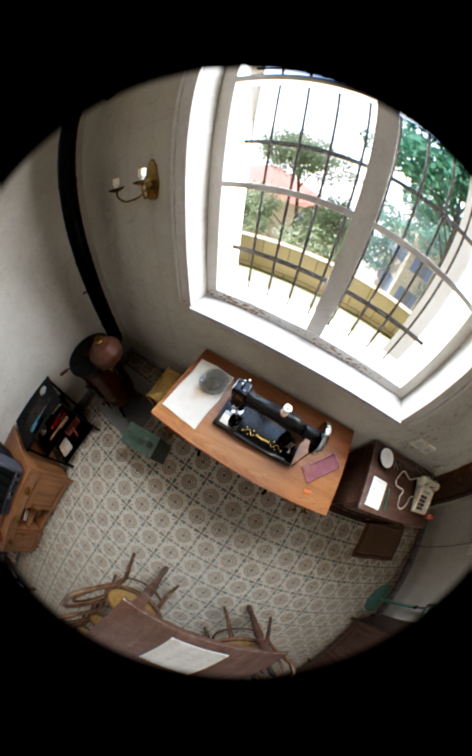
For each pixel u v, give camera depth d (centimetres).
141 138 23.4
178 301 88.7
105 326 103.6
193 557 94.0
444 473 59.5
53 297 78.7
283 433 74.5
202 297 88.5
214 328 89.6
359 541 100.3
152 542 95.6
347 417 82.4
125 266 88.9
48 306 77.8
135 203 52.1
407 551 79.3
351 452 98.7
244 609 65.7
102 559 72.6
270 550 102.1
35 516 56.4
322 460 74.5
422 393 52.5
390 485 64.1
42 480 67.9
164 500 117.7
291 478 70.0
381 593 50.7
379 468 69.6
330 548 100.6
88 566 61.7
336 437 81.4
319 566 90.9
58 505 87.1
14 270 38.7
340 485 87.8
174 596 67.7
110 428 142.1
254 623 43.3
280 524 115.3
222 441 76.7
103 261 96.5
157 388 121.4
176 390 87.4
